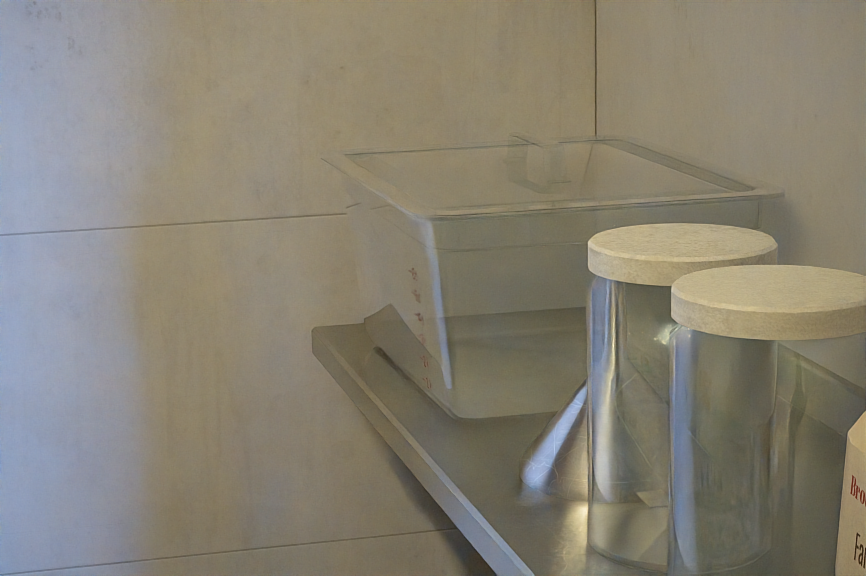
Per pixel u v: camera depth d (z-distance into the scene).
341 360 1.543
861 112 1.277
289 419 1.771
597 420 1.206
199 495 1.764
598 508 1.176
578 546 1.112
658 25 1.619
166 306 1.722
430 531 1.826
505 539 1.126
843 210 1.312
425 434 1.335
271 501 1.782
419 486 1.815
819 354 1.364
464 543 1.837
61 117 1.668
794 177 1.383
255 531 1.784
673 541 1.117
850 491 0.863
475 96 1.754
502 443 1.311
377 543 1.815
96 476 1.737
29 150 1.667
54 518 1.735
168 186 1.702
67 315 1.702
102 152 1.682
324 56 1.713
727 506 1.176
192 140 1.699
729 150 1.493
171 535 1.765
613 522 1.151
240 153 1.712
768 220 1.432
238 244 1.727
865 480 0.846
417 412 1.389
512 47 1.754
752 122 1.447
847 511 0.867
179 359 1.735
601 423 1.204
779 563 1.079
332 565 1.809
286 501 1.785
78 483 1.734
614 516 1.162
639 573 1.068
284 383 1.763
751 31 1.438
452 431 1.341
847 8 1.286
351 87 1.725
